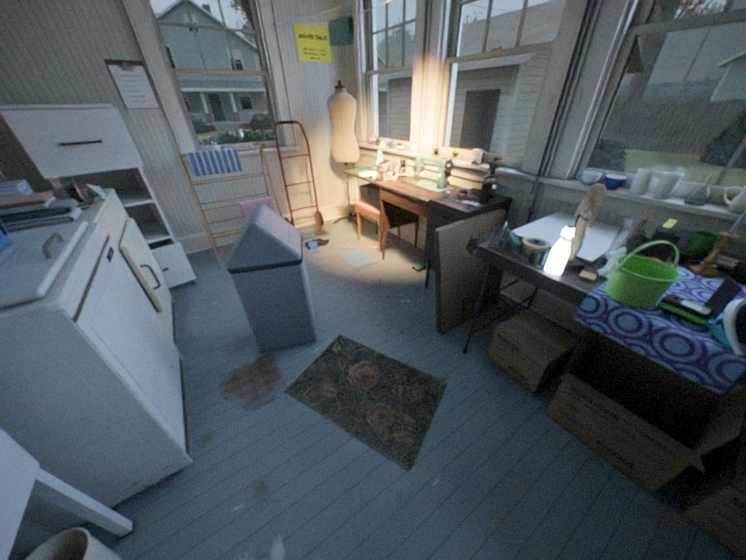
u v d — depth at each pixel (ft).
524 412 4.494
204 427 4.377
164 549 3.186
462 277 5.735
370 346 5.761
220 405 4.692
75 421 2.757
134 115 7.387
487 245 4.279
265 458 3.979
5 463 2.103
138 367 3.270
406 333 6.064
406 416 4.464
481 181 6.745
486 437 4.172
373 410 4.554
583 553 3.098
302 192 10.893
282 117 9.300
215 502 3.551
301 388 4.935
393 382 4.988
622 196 4.484
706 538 3.187
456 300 5.878
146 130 7.643
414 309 6.756
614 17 4.025
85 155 5.124
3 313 2.157
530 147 5.551
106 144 5.260
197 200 8.398
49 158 4.841
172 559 3.115
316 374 5.183
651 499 3.501
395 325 6.286
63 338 2.407
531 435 4.186
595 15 4.158
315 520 3.380
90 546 2.692
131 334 3.428
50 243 2.806
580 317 3.297
